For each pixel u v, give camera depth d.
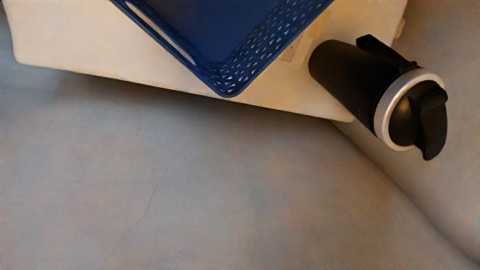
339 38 0.430
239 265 0.253
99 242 0.227
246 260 0.260
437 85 0.256
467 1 0.403
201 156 0.395
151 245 0.243
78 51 0.349
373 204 0.415
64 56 0.346
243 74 0.324
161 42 0.262
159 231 0.260
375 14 0.424
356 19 0.421
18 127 0.317
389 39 0.452
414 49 0.504
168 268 0.228
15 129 0.312
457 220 0.370
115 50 0.361
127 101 0.482
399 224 0.384
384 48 0.297
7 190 0.232
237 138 0.479
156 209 0.284
